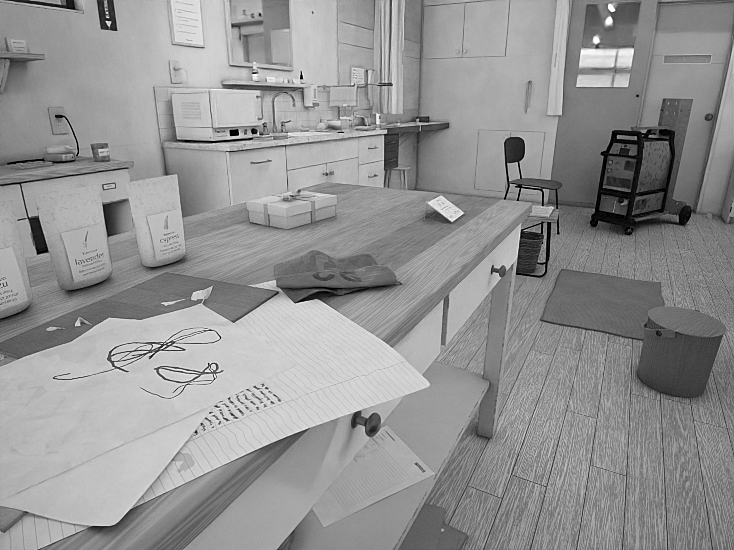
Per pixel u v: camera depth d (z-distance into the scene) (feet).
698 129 15.361
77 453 1.182
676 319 5.847
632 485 4.411
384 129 13.535
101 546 0.944
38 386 1.454
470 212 3.941
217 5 9.279
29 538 0.953
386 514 3.252
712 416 5.391
